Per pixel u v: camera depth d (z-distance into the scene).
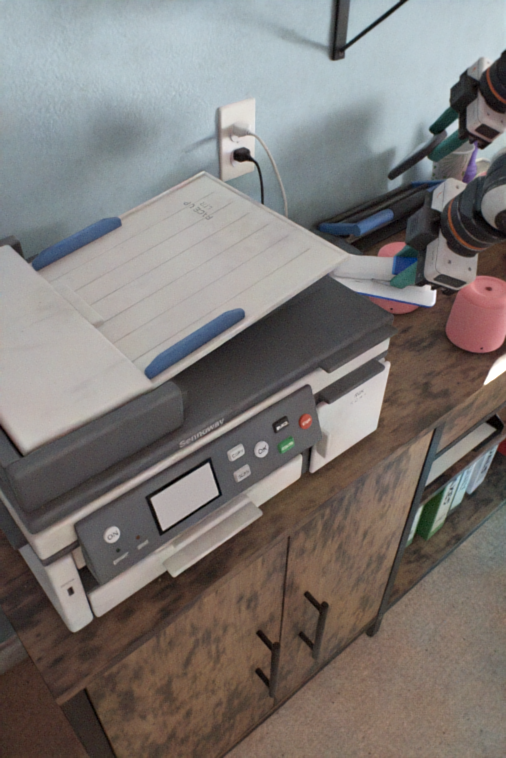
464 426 0.990
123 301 0.648
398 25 1.061
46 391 0.523
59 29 0.716
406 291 0.804
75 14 0.718
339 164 1.157
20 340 0.572
